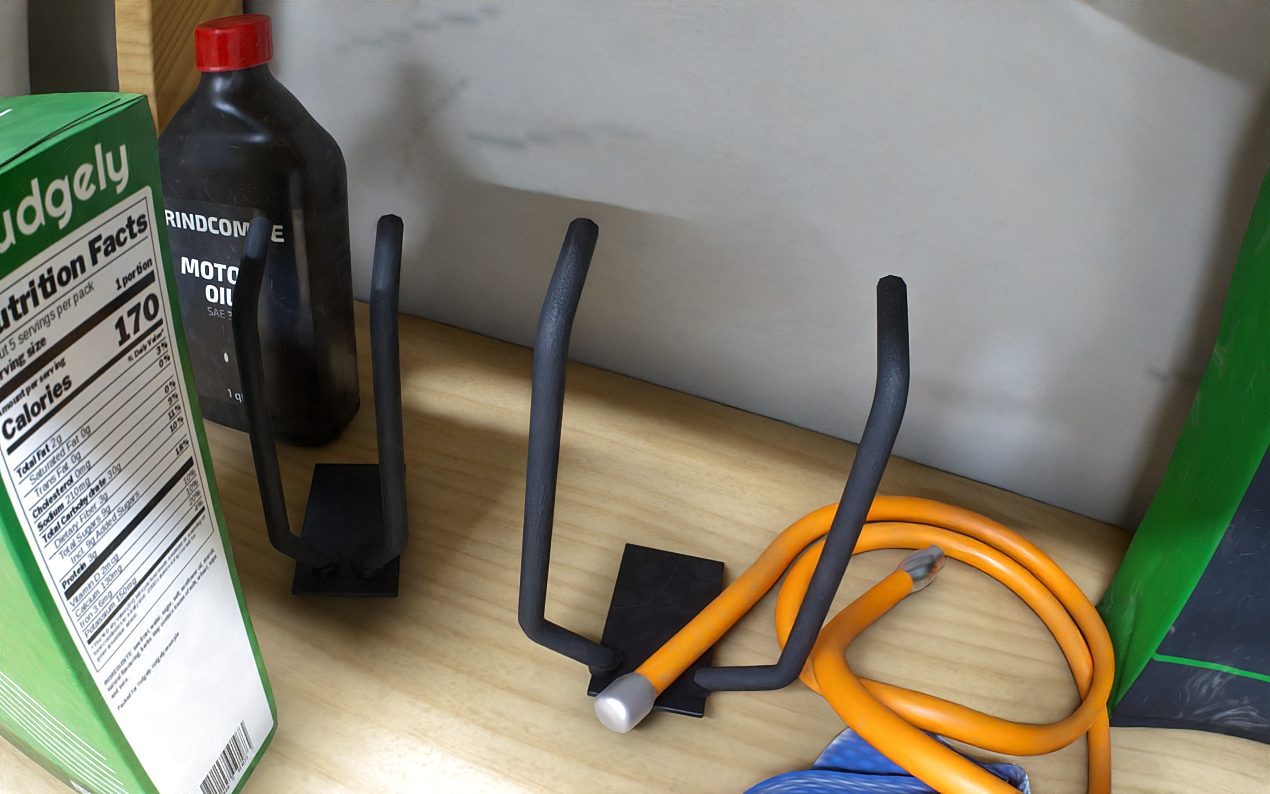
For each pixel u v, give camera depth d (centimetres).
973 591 39.2
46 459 16.8
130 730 21.4
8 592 17.5
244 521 41.5
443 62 48.3
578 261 25.3
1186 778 26.4
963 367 44.0
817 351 47.8
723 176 44.9
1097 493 43.2
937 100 37.4
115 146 16.8
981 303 41.7
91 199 16.5
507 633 36.8
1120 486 42.1
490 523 42.5
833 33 38.1
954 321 43.0
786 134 42.1
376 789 29.8
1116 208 34.8
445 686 34.2
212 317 42.8
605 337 53.7
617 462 47.0
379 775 30.4
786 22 38.9
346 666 34.7
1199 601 25.1
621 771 31.1
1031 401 42.9
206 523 24.0
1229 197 29.7
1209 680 26.6
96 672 19.6
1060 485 44.3
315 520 39.8
